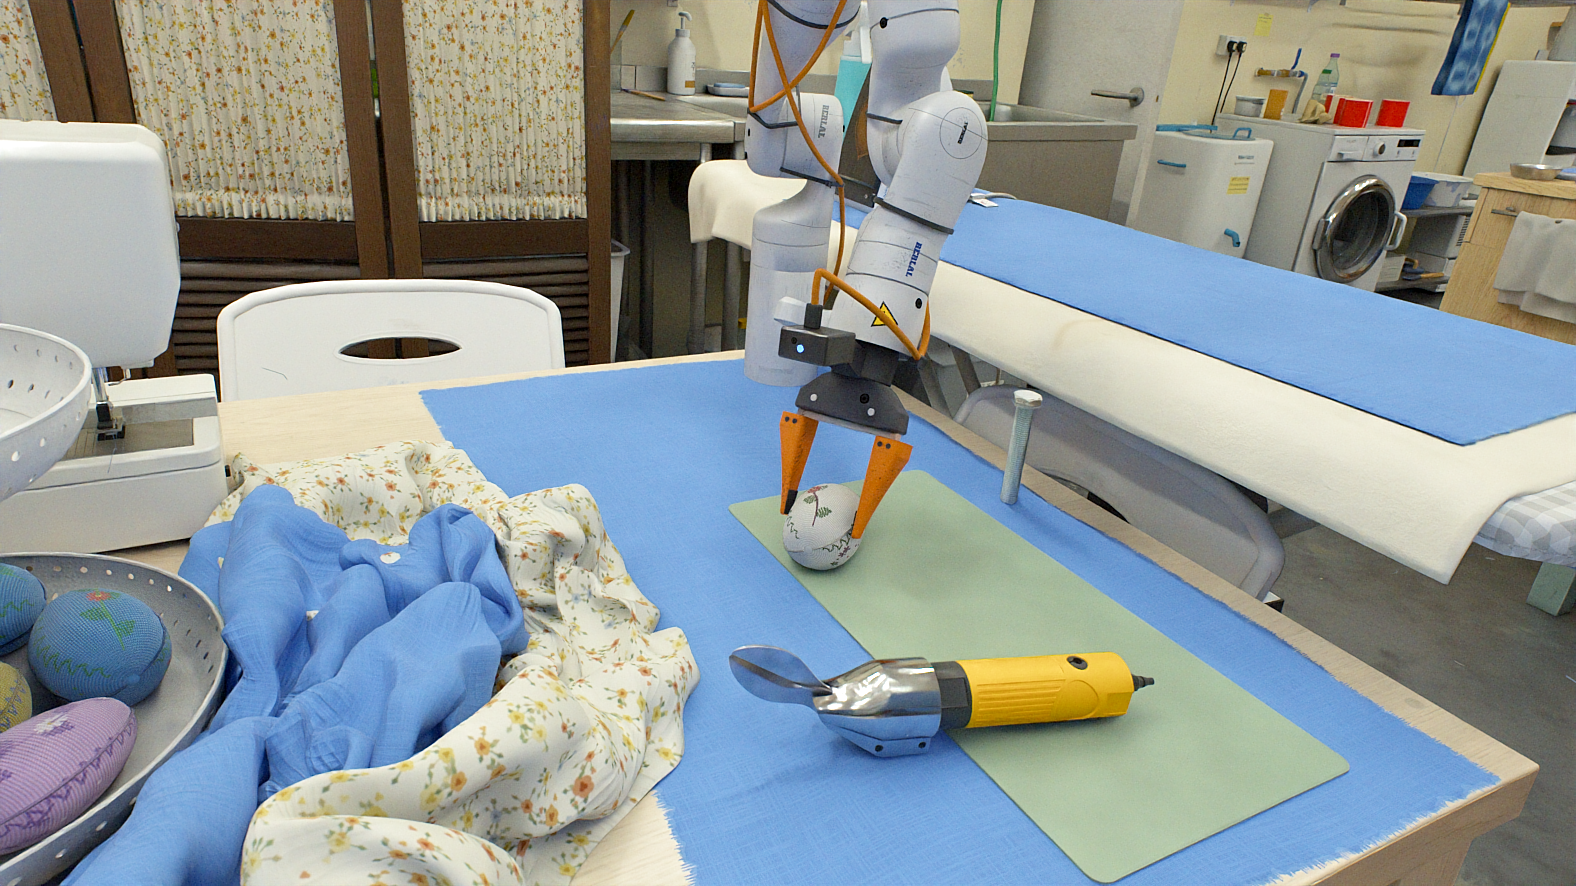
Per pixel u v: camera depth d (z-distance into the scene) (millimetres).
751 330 1177
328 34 1604
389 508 784
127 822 423
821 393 791
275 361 1259
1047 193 2580
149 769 500
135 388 843
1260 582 863
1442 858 668
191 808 430
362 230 1724
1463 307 2779
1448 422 764
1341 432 728
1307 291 1127
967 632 730
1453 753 653
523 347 1361
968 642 718
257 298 1255
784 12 931
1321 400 796
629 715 579
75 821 468
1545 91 5052
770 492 919
